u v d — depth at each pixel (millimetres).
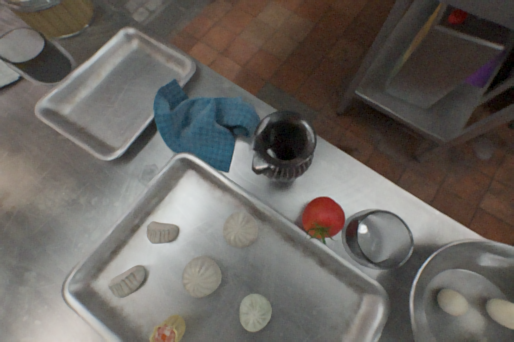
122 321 295
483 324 294
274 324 297
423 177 1207
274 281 312
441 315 296
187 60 399
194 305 305
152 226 317
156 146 375
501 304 283
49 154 373
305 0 1592
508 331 292
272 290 309
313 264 318
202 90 406
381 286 290
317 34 1503
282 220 315
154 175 360
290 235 322
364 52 1458
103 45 410
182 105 357
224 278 314
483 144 1257
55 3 396
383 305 284
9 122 391
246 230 292
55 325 303
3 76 410
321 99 1357
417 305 285
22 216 344
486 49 745
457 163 1227
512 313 276
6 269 324
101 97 403
